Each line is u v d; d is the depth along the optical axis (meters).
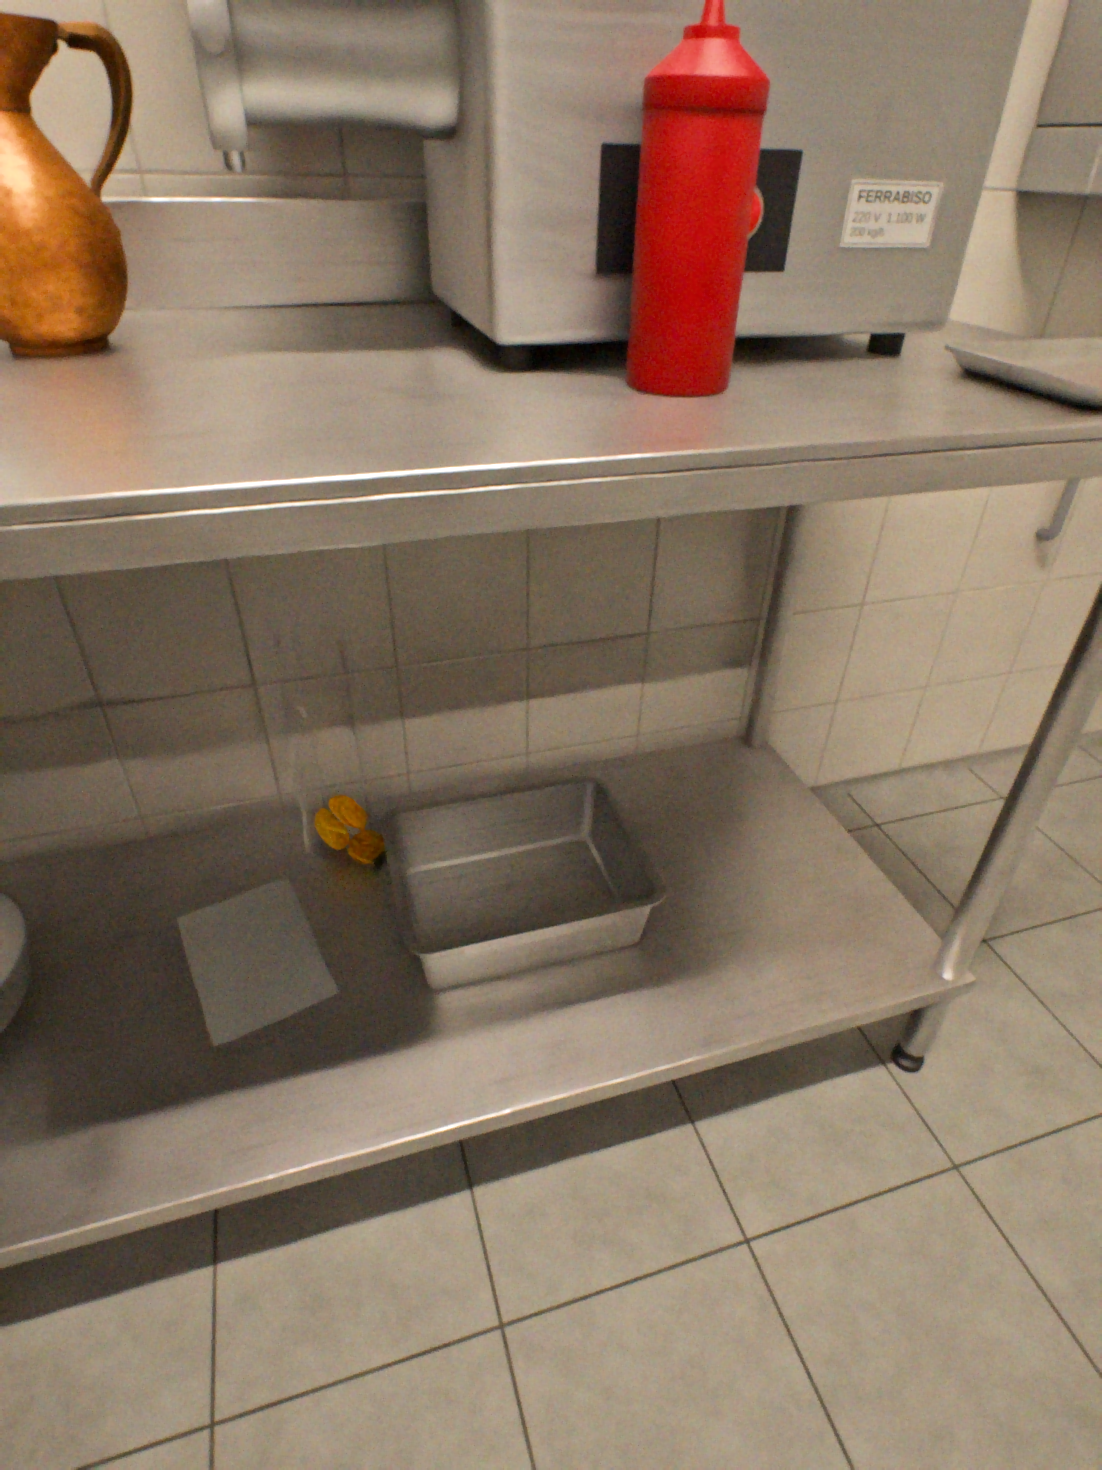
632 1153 1.051
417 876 1.166
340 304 0.911
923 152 0.635
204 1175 0.821
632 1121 1.087
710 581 1.292
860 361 0.719
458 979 1.001
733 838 1.248
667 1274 0.937
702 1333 0.890
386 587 1.135
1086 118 0.970
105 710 1.112
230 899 1.123
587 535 1.182
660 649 1.338
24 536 0.404
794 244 0.645
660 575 1.258
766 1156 1.052
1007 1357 0.877
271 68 0.563
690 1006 0.999
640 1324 0.896
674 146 0.512
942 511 1.352
